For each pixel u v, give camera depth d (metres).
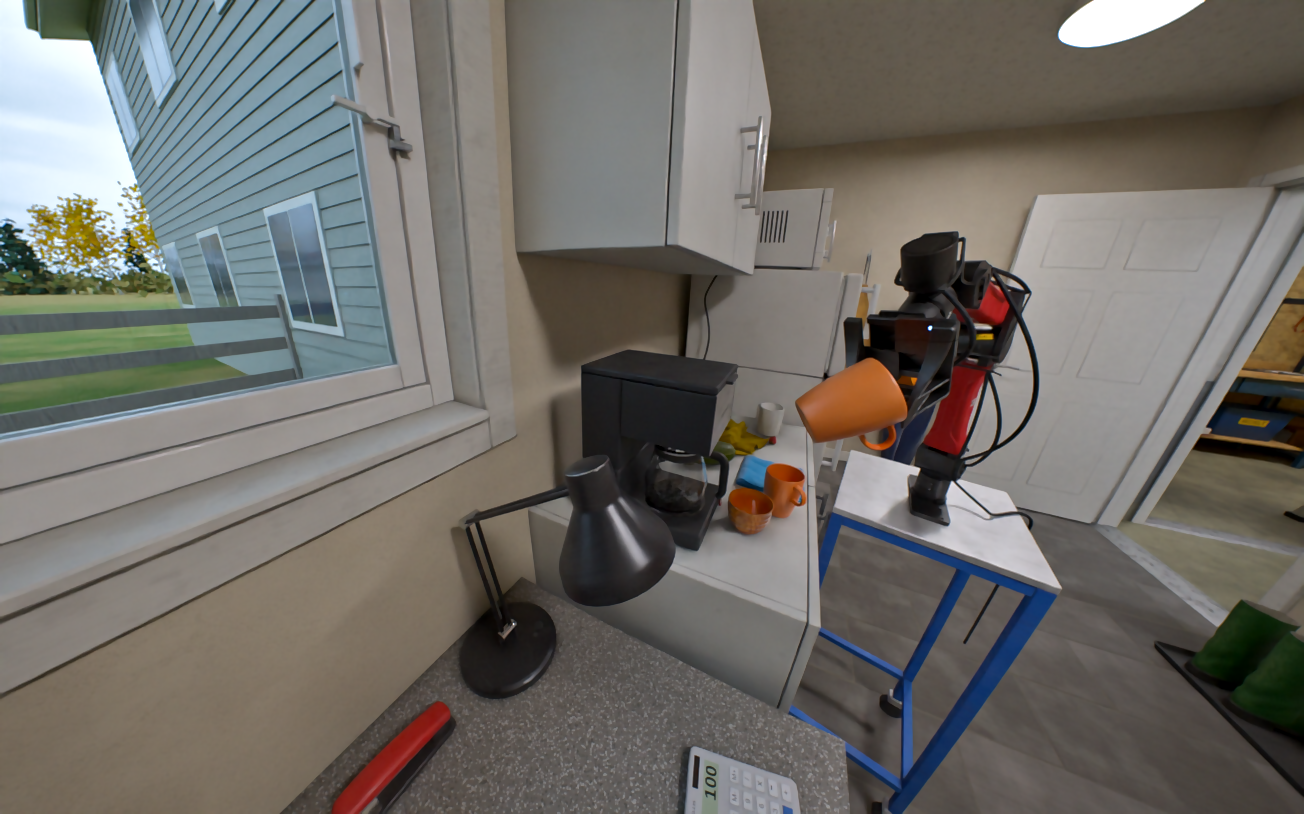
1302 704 0.887
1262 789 0.807
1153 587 1.489
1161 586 1.493
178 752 0.273
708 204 0.520
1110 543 1.794
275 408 0.358
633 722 0.466
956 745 0.945
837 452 1.231
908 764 0.773
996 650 0.562
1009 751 0.925
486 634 0.566
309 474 0.333
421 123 0.436
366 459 0.374
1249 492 2.316
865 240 2.295
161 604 0.248
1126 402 1.744
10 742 0.197
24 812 0.203
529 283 0.599
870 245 2.289
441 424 0.473
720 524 0.675
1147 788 0.827
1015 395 1.993
